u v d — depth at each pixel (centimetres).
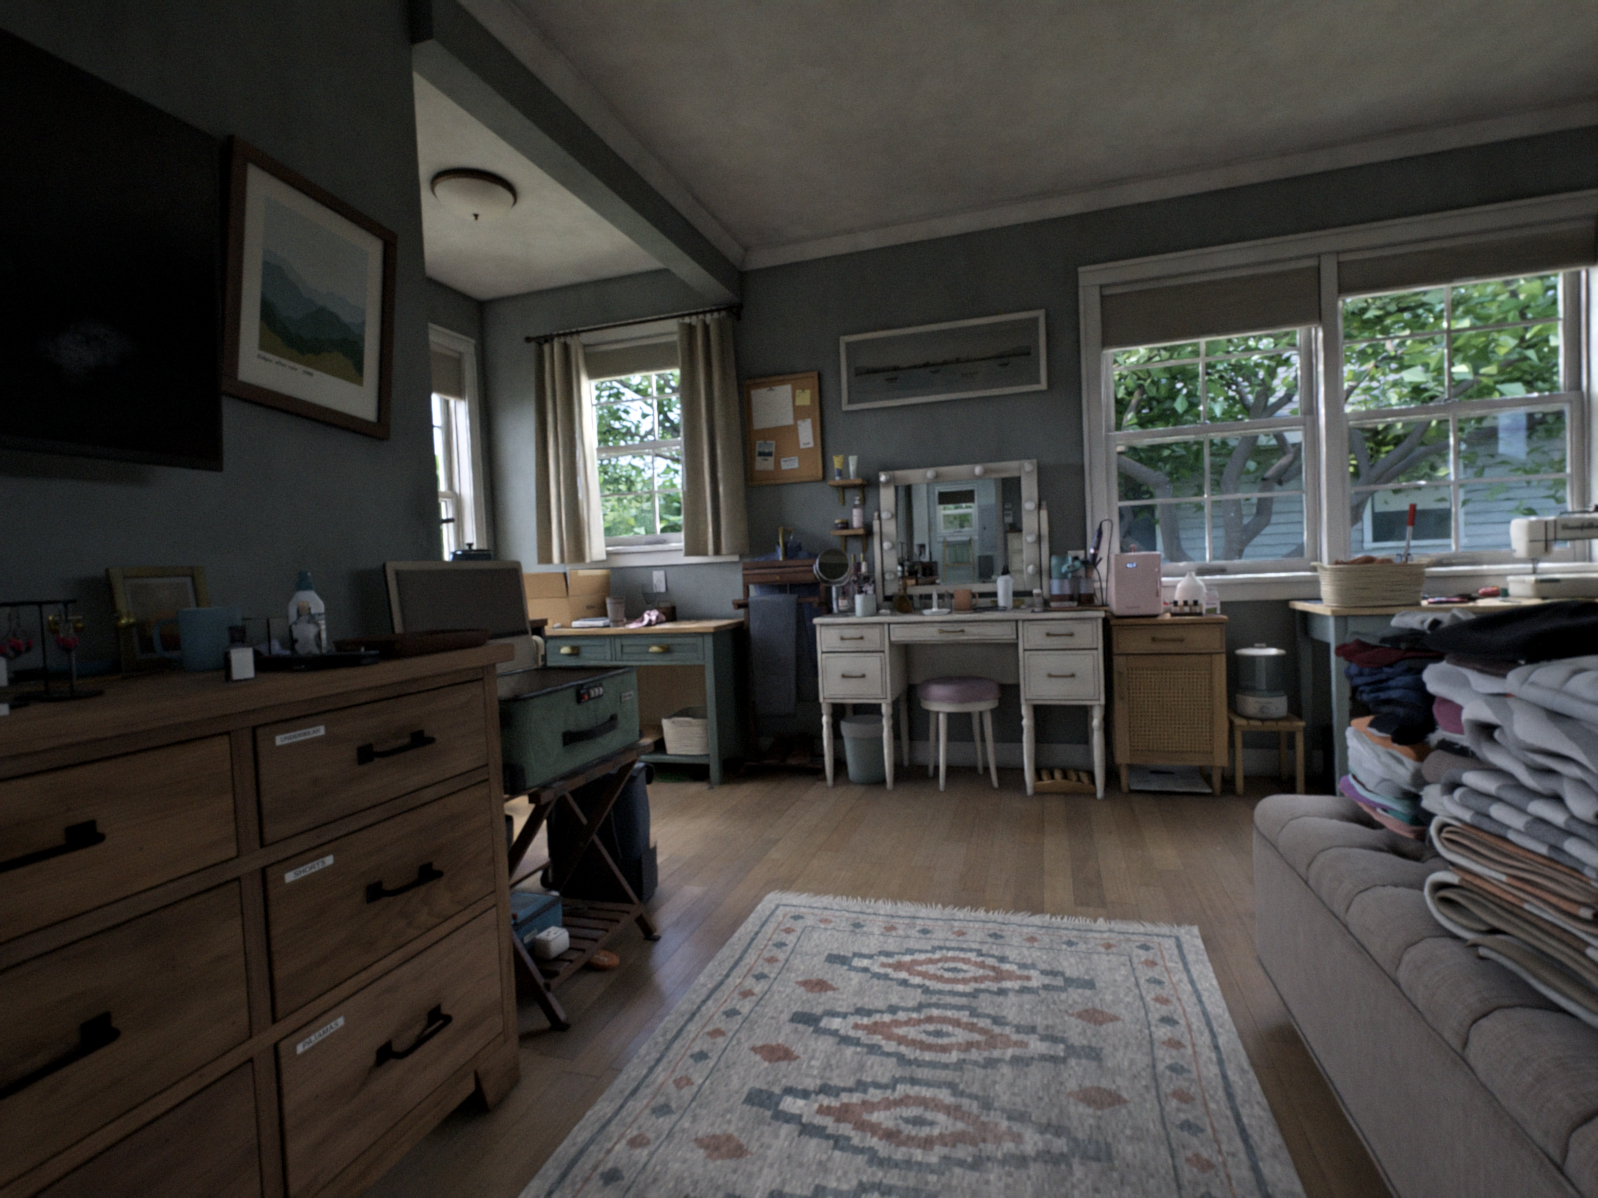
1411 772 133.4
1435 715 125.0
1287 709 333.3
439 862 133.7
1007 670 364.1
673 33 233.7
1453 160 307.2
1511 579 294.2
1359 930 114.9
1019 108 280.6
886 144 300.5
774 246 387.0
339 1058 113.9
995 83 265.3
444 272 403.7
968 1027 162.7
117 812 87.9
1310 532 334.5
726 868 258.0
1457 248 309.2
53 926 82.2
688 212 336.7
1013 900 224.5
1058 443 356.2
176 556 141.3
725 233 367.6
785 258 389.9
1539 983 87.5
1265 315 330.2
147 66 139.3
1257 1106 135.8
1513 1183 79.1
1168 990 173.0
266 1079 103.8
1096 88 270.7
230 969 99.3
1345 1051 121.3
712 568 410.9
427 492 199.6
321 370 169.0
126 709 86.7
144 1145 89.4
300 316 164.2
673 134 287.2
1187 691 308.5
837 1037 161.1
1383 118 298.0
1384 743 140.1
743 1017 170.0
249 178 153.5
